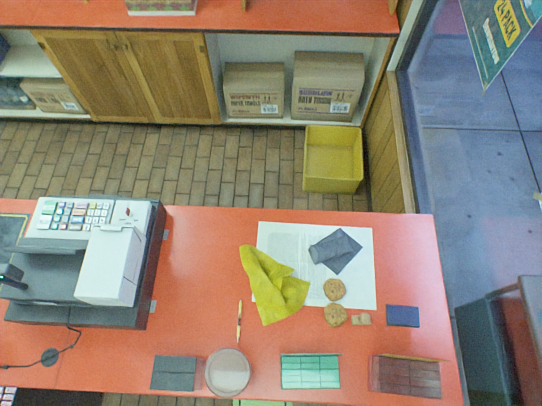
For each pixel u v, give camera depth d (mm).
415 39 1774
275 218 1297
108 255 987
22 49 2294
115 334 1128
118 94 2274
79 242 1076
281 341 1114
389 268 1212
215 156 2517
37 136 2611
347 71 2152
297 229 1277
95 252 991
